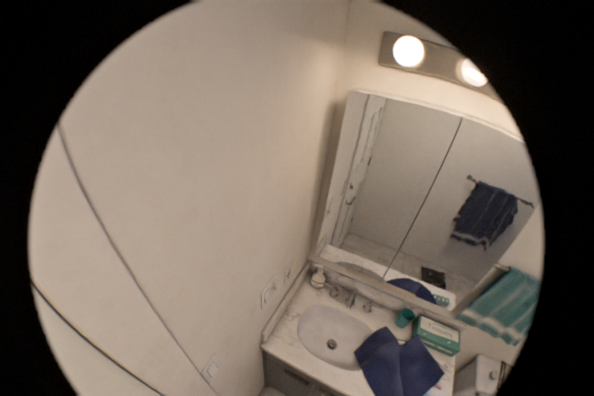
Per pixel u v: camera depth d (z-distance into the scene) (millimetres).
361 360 1078
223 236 469
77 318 225
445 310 1079
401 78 641
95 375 283
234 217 480
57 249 186
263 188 546
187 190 337
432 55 541
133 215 270
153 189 283
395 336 1117
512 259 770
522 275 709
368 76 682
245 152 431
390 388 902
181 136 290
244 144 418
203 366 605
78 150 186
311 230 1157
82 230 205
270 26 343
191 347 512
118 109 205
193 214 368
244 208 503
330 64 616
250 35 316
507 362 1045
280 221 726
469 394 1062
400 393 874
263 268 744
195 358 548
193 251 402
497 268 824
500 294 792
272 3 318
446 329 1069
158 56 215
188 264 402
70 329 233
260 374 1366
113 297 265
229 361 779
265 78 394
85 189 207
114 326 278
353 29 614
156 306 364
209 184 376
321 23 478
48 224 171
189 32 231
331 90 699
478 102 567
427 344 1064
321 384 1040
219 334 625
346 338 1247
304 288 1311
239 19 282
